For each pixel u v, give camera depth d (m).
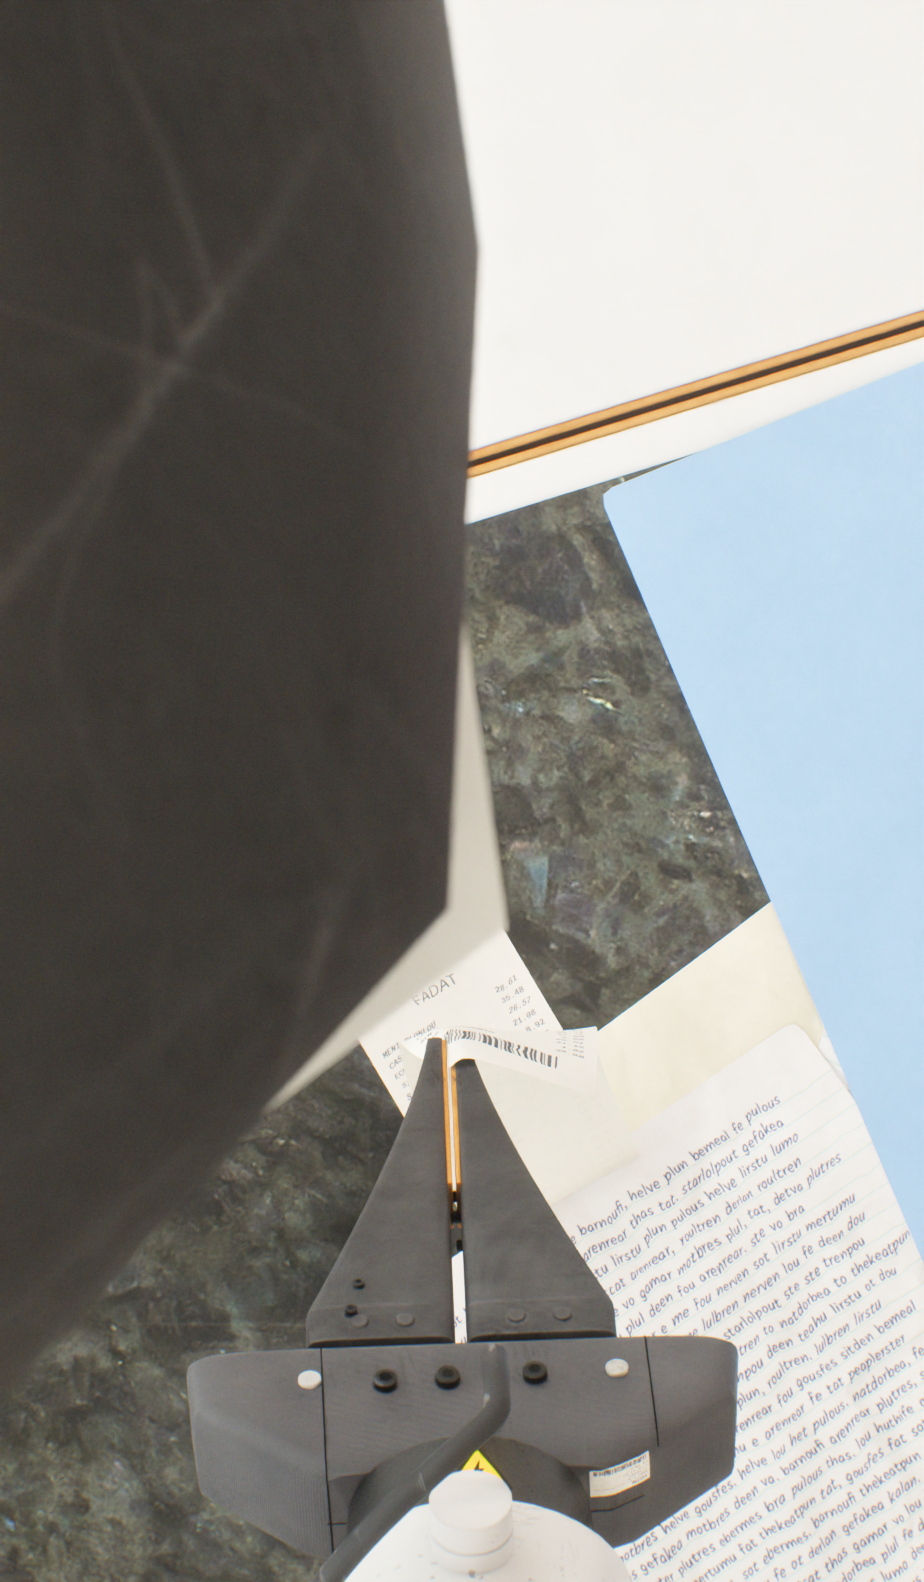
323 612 0.273
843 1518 1.361
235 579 0.268
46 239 0.258
